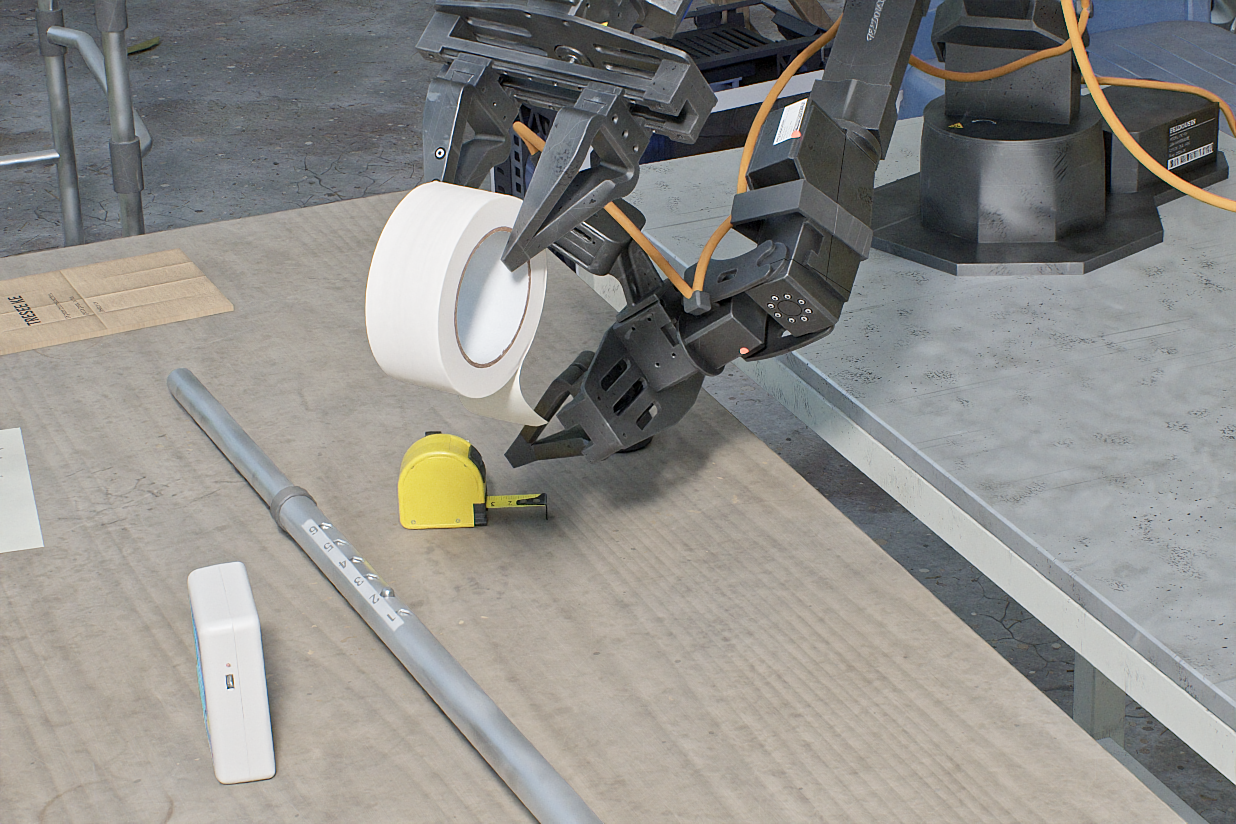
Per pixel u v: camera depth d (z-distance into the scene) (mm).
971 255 2126
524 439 1807
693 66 1431
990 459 1848
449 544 1816
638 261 1735
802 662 1672
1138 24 3919
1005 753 1578
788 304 1698
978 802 1536
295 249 2265
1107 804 1530
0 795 1574
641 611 1732
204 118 5085
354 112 5087
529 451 1809
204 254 2262
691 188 2293
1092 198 2159
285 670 1684
